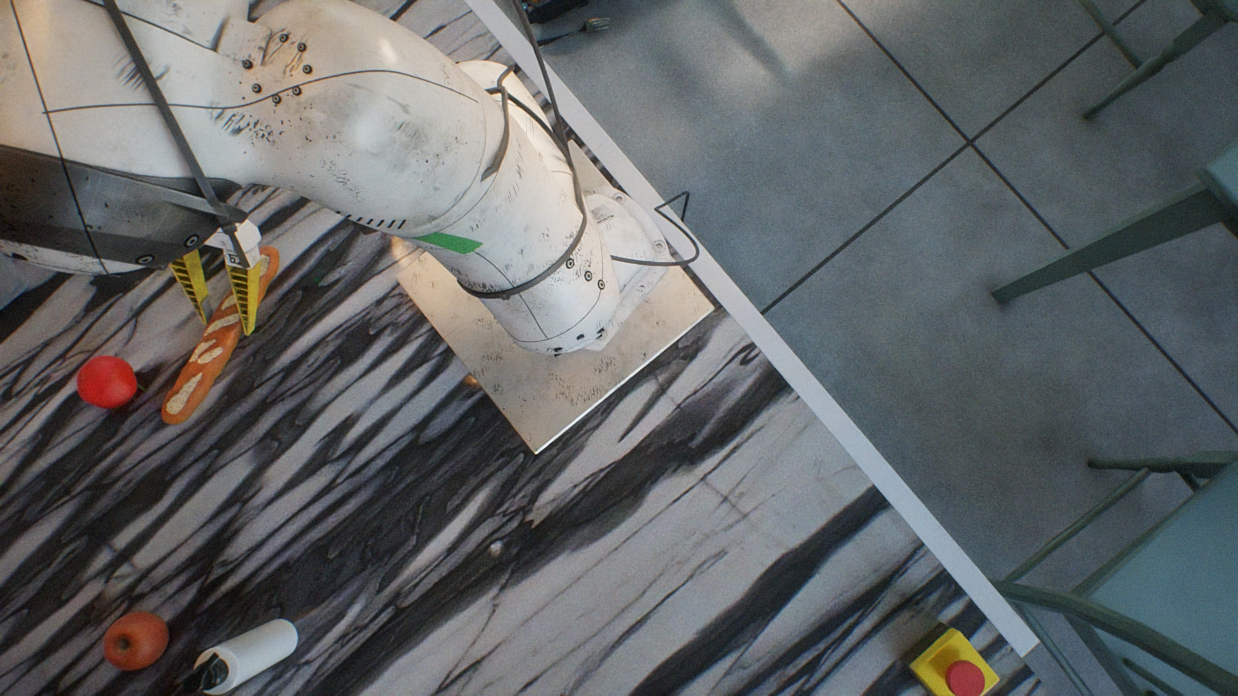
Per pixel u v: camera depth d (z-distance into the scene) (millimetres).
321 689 926
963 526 1680
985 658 930
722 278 999
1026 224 1774
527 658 931
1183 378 1724
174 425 970
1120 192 1784
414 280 983
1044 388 1721
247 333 969
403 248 1002
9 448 967
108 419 972
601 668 929
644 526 952
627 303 969
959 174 1791
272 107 358
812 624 936
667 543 949
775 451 965
